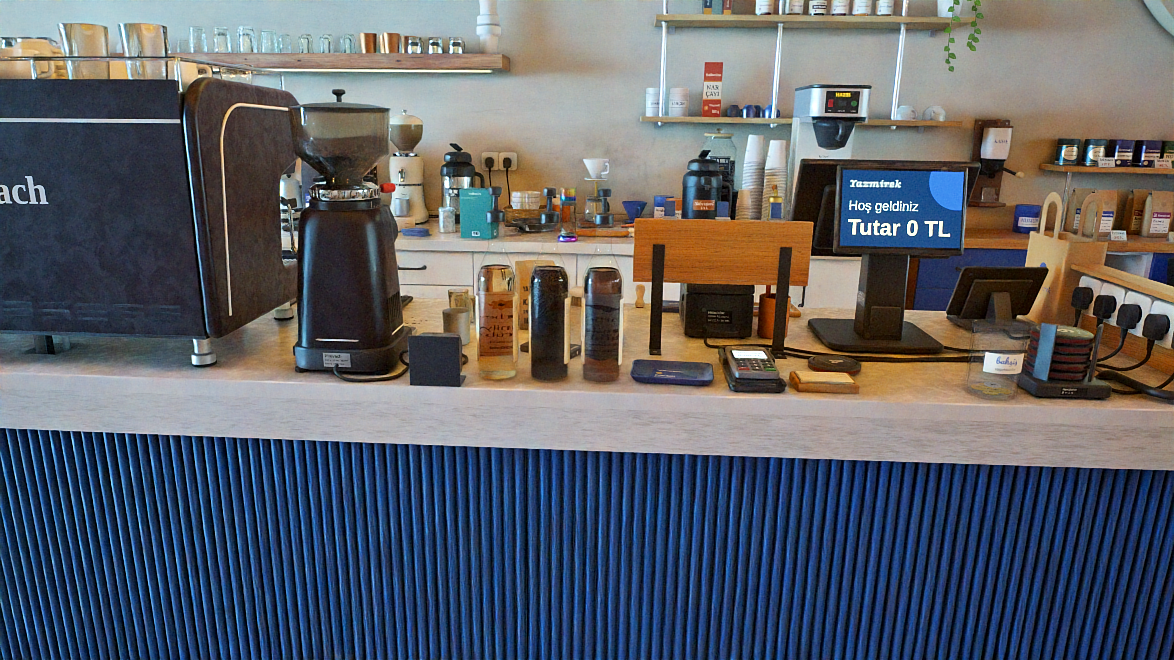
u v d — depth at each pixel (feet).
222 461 4.809
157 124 4.207
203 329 4.501
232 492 4.861
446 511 4.816
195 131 4.207
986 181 11.494
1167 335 4.637
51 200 4.354
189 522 4.951
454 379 4.441
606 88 11.539
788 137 11.564
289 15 11.538
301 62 10.976
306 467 4.816
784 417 4.370
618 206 11.981
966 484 4.559
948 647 4.872
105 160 4.275
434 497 4.796
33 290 4.501
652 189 11.883
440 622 5.020
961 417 4.308
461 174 11.269
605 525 4.765
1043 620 4.751
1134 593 4.666
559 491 4.728
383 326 4.632
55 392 4.606
